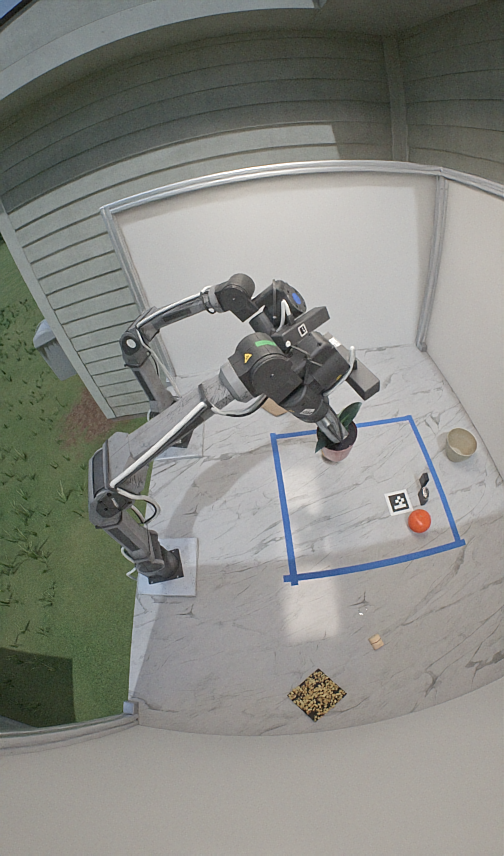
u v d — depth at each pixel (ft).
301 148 3.663
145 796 0.509
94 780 0.548
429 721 0.954
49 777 0.462
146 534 1.956
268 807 0.470
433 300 3.084
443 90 1.877
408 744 0.762
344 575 2.061
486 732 0.541
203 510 2.685
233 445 3.123
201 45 2.348
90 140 3.333
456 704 1.041
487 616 1.488
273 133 3.491
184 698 1.597
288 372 1.188
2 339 15.123
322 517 2.430
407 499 2.348
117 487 1.231
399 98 2.747
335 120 3.241
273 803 0.496
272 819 0.390
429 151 2.862
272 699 1.523
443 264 2.670
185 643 1.904
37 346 8.903
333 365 1.251
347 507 2.439
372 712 1.299
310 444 2.953
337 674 1.563
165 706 1.557
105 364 6.722
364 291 3.170
